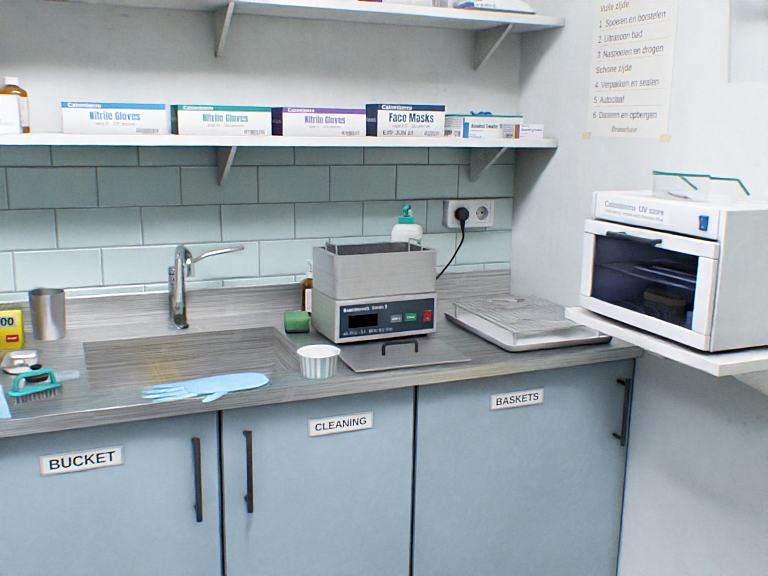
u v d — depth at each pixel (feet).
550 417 6.059
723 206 4.502
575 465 6.254
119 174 6.317
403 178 7.304
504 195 7.768
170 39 6.286
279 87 6.703
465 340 6.235
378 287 6.036
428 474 5.717
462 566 6.004
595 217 5.391
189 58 6.371
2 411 4.539
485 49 7.158
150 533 4.971
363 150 7.095
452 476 5.804
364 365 5.461
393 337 6.286
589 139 6.666
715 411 5.563
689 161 5.639
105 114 5.692
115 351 6.109
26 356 5.563
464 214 7.387
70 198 6.208
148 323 6.586
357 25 6.866
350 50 6.885
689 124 5.617
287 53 6.674
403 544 5.750
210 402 4.884
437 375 5.498
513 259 7.896
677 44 5.674
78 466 4.705
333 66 6.853
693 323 4.535
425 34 7.131
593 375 6.147
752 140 5.123
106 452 4.755
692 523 5.840
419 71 7.178
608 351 6.066
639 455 6.336
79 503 4.757
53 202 6.165
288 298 7.057
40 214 6.145
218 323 6.625
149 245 6.517
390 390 5.455
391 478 5.598
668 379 5.976
